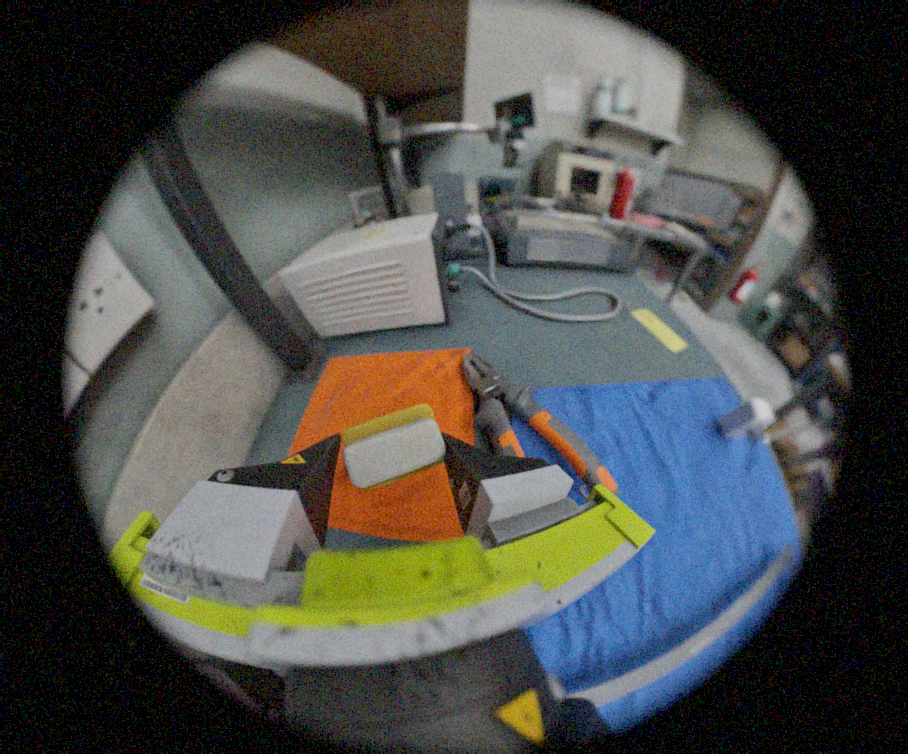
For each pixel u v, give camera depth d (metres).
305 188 0.265
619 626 0.067
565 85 0.429
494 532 0.056
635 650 0.051
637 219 0.653
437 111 0.432
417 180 0.859
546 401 0.189
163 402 0.090
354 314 0.247
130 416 0.065
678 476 0.122
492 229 0.577
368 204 0.517
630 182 0.470
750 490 0.087
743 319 1.177
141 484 0.056
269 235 0.219
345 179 0.379
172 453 0.091
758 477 0.090
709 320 1.366
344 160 0.355
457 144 0.744
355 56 0.109
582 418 0.173
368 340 0.276
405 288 0.220
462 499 0.082
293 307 0.263
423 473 0.159
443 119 0.522
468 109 0.594
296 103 0.159
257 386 0.202
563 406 0.184
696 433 0.140
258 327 0.180
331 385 0.228
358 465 0.090
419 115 0.448
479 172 0.863
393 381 0.223
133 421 0.067
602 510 0.065
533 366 0.219
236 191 0.143
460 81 0.246
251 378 0.193
